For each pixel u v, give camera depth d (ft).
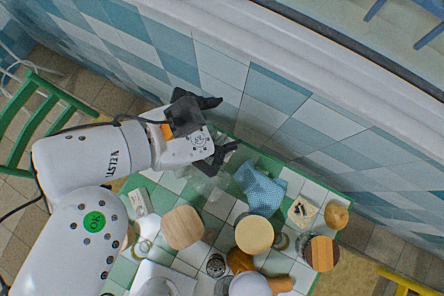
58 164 0.862
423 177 1.972
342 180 3.324
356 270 3.399
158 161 1.149
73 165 0.893
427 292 2.489
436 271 4.740
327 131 2.181
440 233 3.145
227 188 2.671
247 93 2.313
